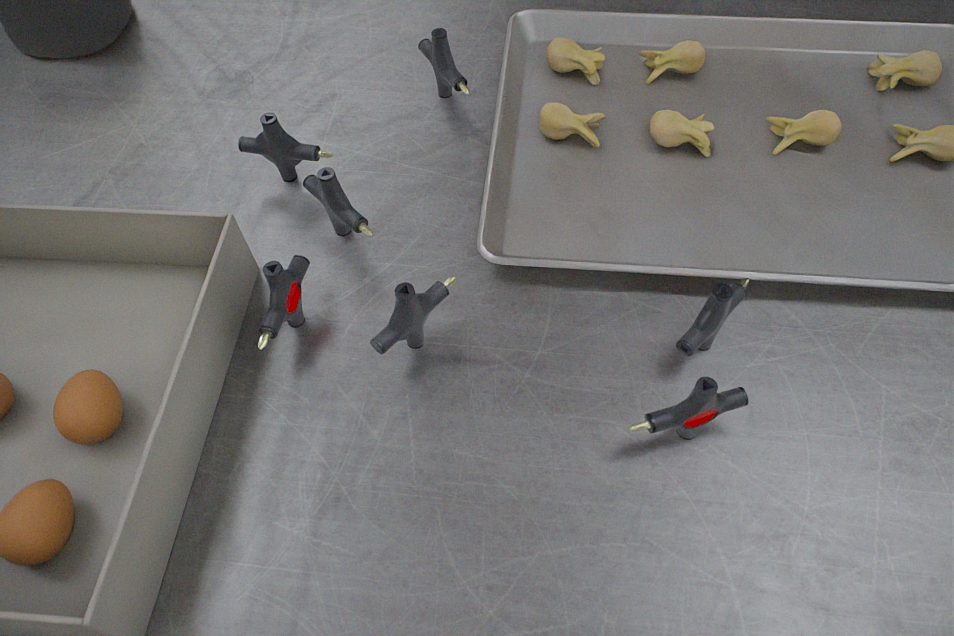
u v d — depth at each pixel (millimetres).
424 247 637
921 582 479
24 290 620
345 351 584
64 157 708
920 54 710
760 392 555
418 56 772
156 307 607
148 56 785
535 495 517
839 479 517
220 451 542
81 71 775
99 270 629
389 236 645
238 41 794
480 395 560
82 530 509
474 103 732
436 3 820
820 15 790
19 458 539
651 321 591
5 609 482
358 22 806
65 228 599
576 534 502
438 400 559
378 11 815
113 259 630
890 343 574
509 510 512
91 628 420
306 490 524
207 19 816
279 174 688
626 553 494
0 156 711
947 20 779
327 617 478
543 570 490
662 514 508
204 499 523
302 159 652
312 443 543
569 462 530
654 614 473
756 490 515
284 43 790
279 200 671
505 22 798
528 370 570
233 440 546
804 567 486
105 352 585
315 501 520
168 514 496
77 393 518
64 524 486
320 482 527
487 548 499
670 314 594
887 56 723
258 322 601
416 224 651
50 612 480
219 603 485
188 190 681
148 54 787
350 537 505
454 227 648
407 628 473
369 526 509
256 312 606
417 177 681
